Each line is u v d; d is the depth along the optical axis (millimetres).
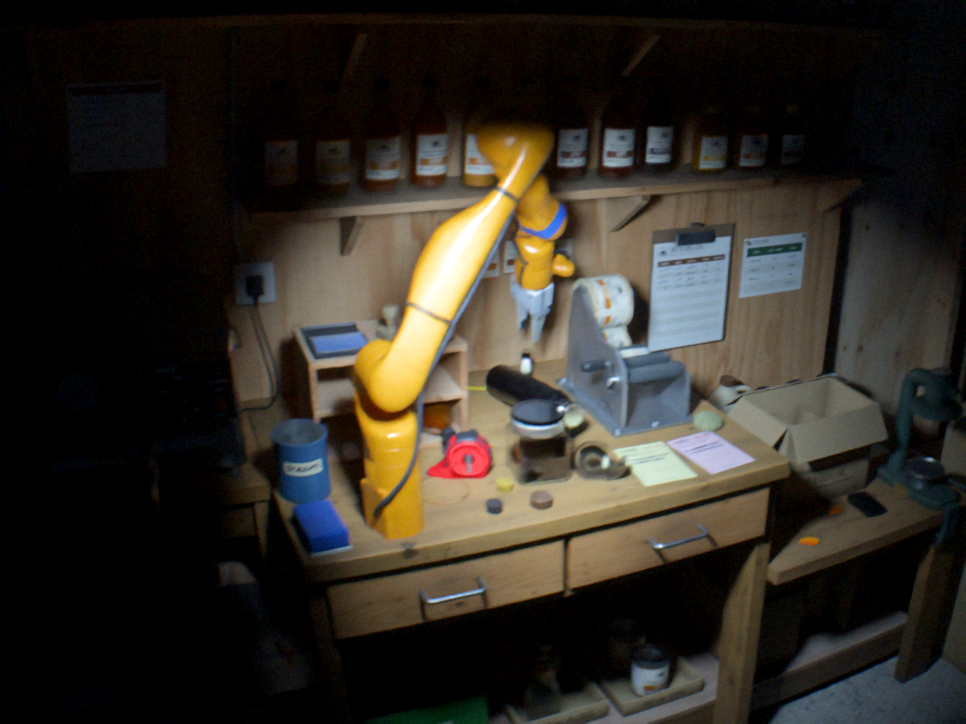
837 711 2316
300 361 1692
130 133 1586
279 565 1601
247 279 1748
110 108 1551
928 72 2896
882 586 2802
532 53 2057
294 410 1835
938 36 2885
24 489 1656
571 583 1672
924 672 2486
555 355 2271
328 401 1675
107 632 1346
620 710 2047
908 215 2994
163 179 1647
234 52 1671
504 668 2156
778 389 2331
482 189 1928
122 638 1381
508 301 2166
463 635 2405
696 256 2419
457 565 1522
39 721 1632
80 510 1346
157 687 1283
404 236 1984
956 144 3027
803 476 2202
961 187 3022
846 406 2377
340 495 1563
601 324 2047
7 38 1405
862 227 2891
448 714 1803
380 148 1772
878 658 2487
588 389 2051
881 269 2983
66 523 1335
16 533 1661
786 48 2444
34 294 1526
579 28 2106
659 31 2041
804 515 2201
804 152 2560
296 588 2094
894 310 3064
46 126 1482
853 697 2377
